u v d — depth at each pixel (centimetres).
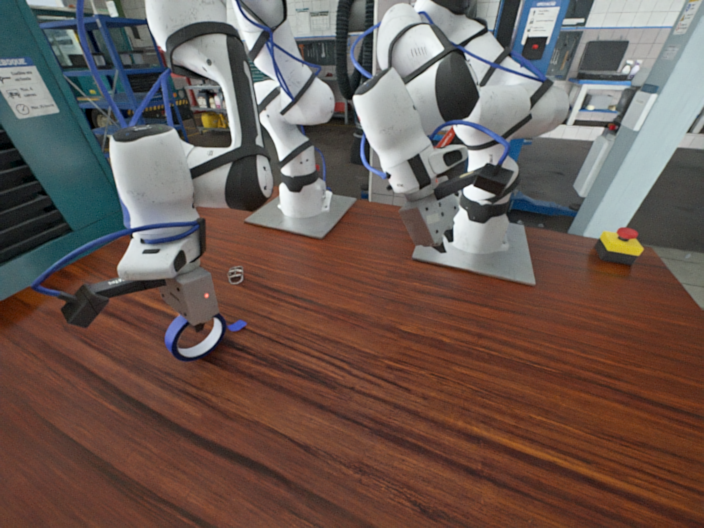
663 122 129.1
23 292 66.1
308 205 90.9
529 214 258.5
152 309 61.0
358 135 192.4
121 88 437.1
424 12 63.6
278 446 39.2
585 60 459.1
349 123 609.0
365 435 40.2
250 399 44.7
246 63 42.6
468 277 67.9
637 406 42.4
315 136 517.4
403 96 40.4
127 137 32.4
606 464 36.5
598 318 56.8
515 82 58.9
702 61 114.2
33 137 82.8
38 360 50.8
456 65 41.7
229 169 40.5
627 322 55.7
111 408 43.7
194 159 41.4
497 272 67.8
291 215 92.3
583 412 42.0
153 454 38.5
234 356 51.2
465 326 55.9
